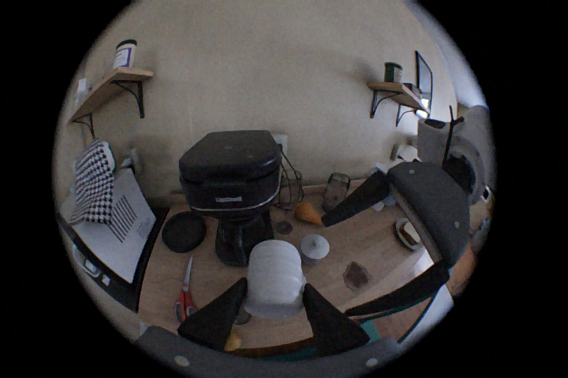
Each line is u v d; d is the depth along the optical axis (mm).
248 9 215
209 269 278
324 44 326
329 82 410
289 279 92
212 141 255
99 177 149
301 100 433
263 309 72
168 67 267
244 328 152
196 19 192
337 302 204
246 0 186
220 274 272
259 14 236
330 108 464
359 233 398
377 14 192
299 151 534
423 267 616
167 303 150
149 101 302
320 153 558
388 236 362
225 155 189
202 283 237
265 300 71
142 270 207
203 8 168
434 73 357
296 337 134
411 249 278
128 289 111
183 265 267
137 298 116
